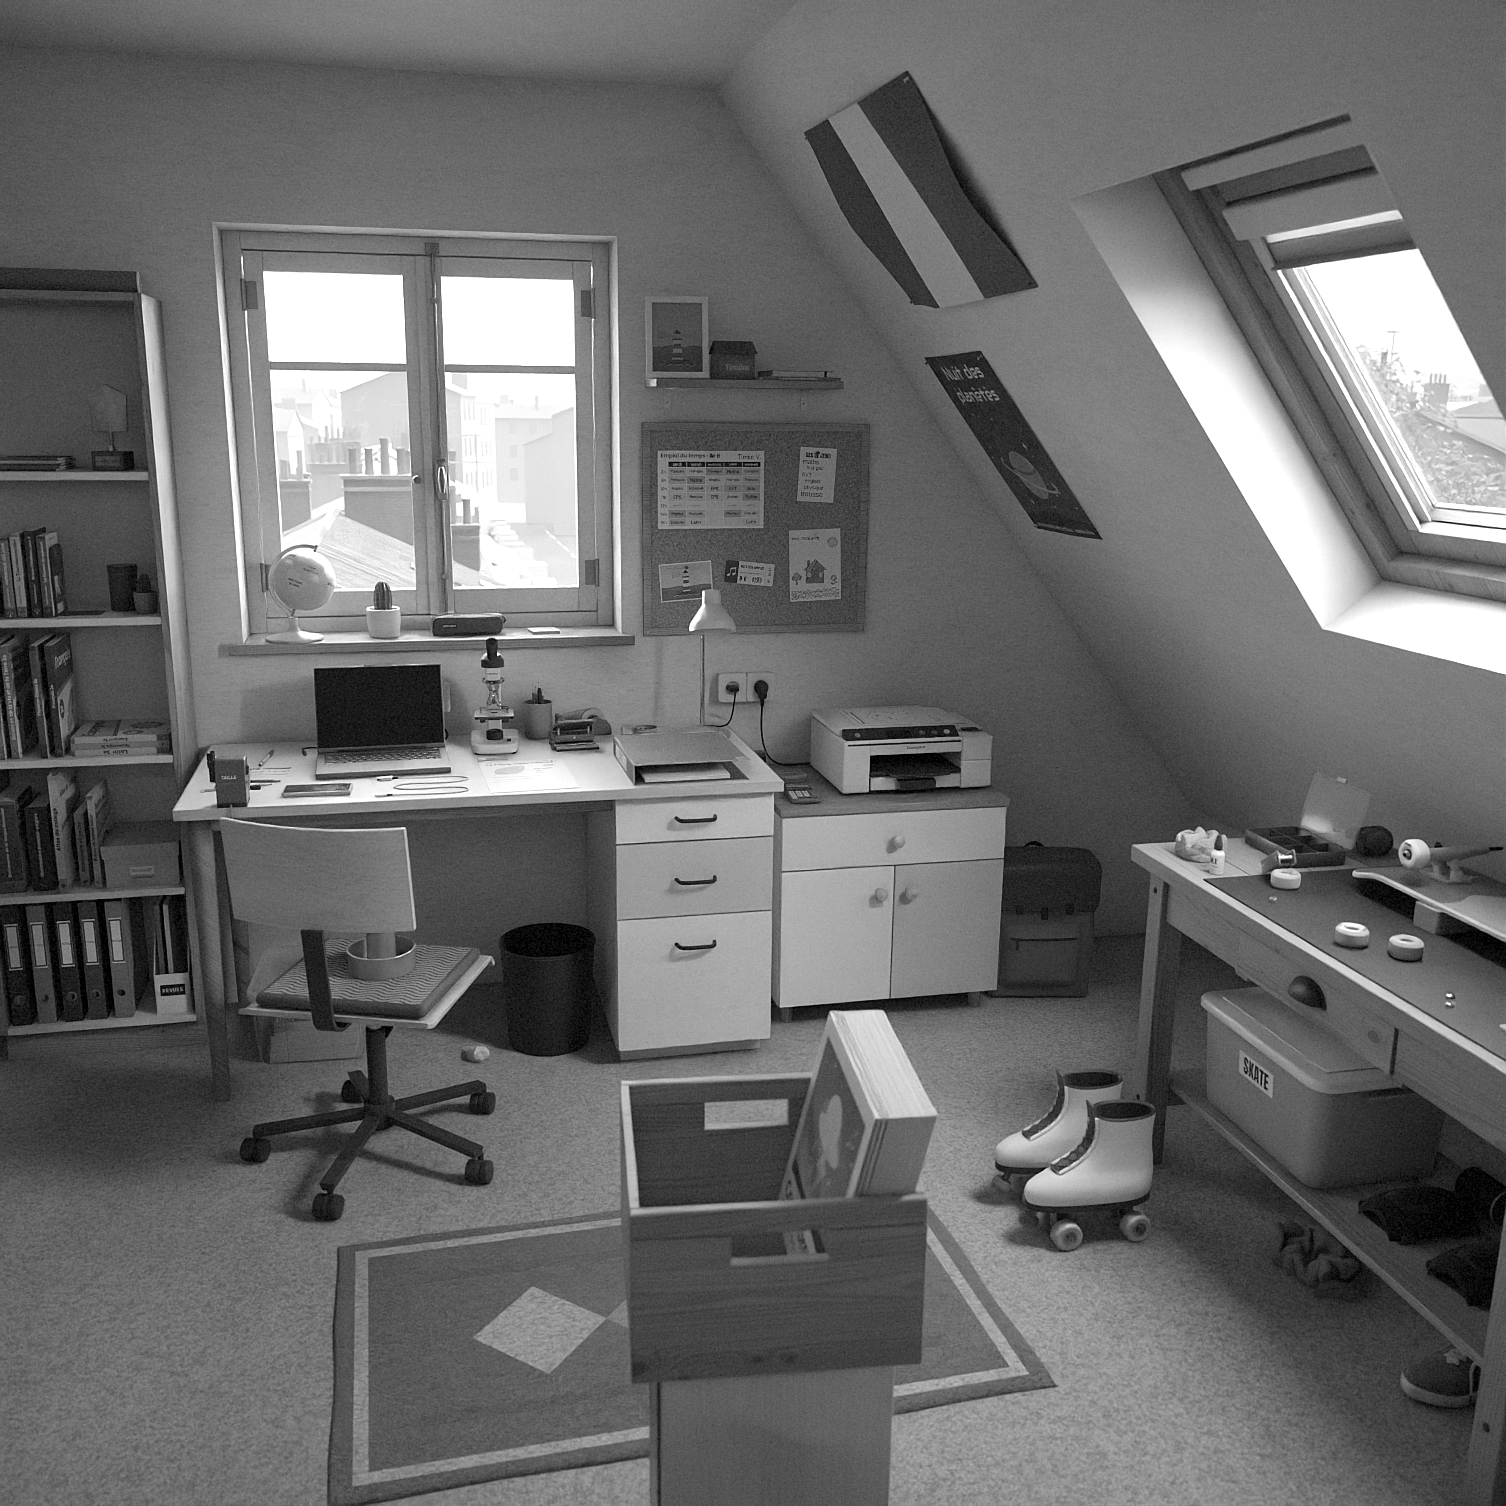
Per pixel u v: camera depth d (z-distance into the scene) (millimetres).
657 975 3570
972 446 3921
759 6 2950
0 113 3378
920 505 4101
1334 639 2819
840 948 3820
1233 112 1959
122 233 3493
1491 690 2435
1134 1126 2831
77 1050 3665
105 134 3435
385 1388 2430
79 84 3399
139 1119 3342
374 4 2964
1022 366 3224
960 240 2986
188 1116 3359
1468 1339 2280
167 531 3471
